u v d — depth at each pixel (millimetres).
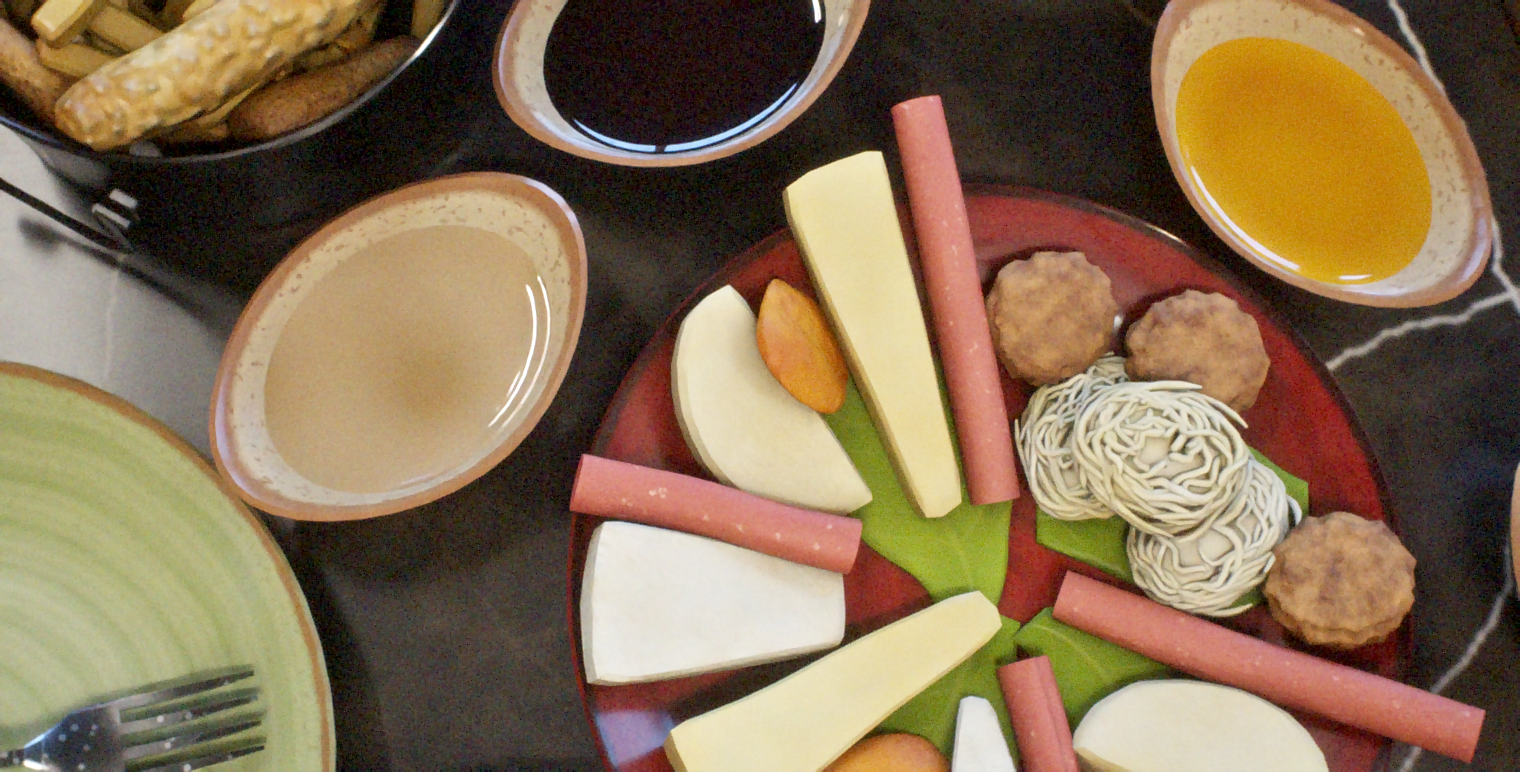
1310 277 513
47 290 513
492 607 495
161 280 516
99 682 477
